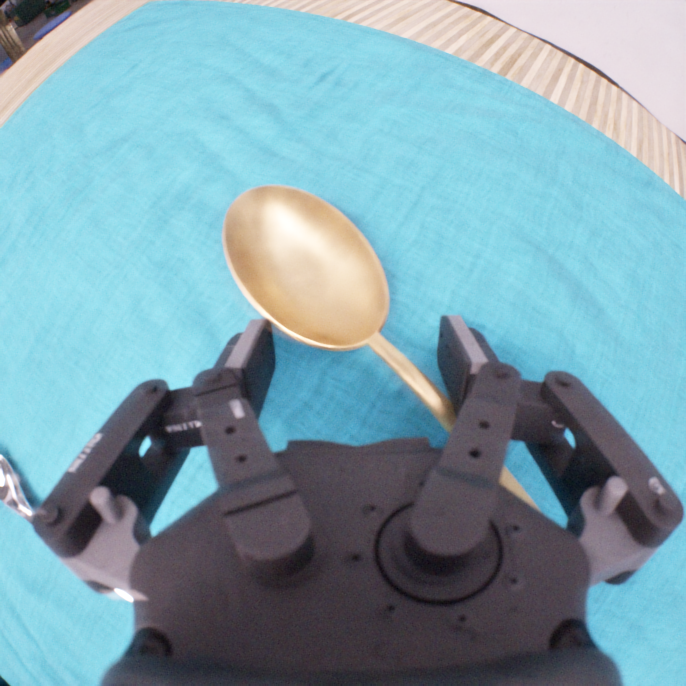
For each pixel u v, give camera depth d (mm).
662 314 160
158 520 131
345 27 216
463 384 108
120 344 150
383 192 171
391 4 233
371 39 211
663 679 94
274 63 201
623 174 185
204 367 149
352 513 60
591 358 153
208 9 233
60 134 190
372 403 146
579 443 75
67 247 163
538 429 94
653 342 155
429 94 193
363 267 147
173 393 100
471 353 108
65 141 187
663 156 198
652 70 178
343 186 172
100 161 179
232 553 52
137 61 211
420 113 188
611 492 56
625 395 148
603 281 163
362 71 198
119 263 161
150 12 243
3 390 142
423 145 180
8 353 147
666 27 127
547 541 50
